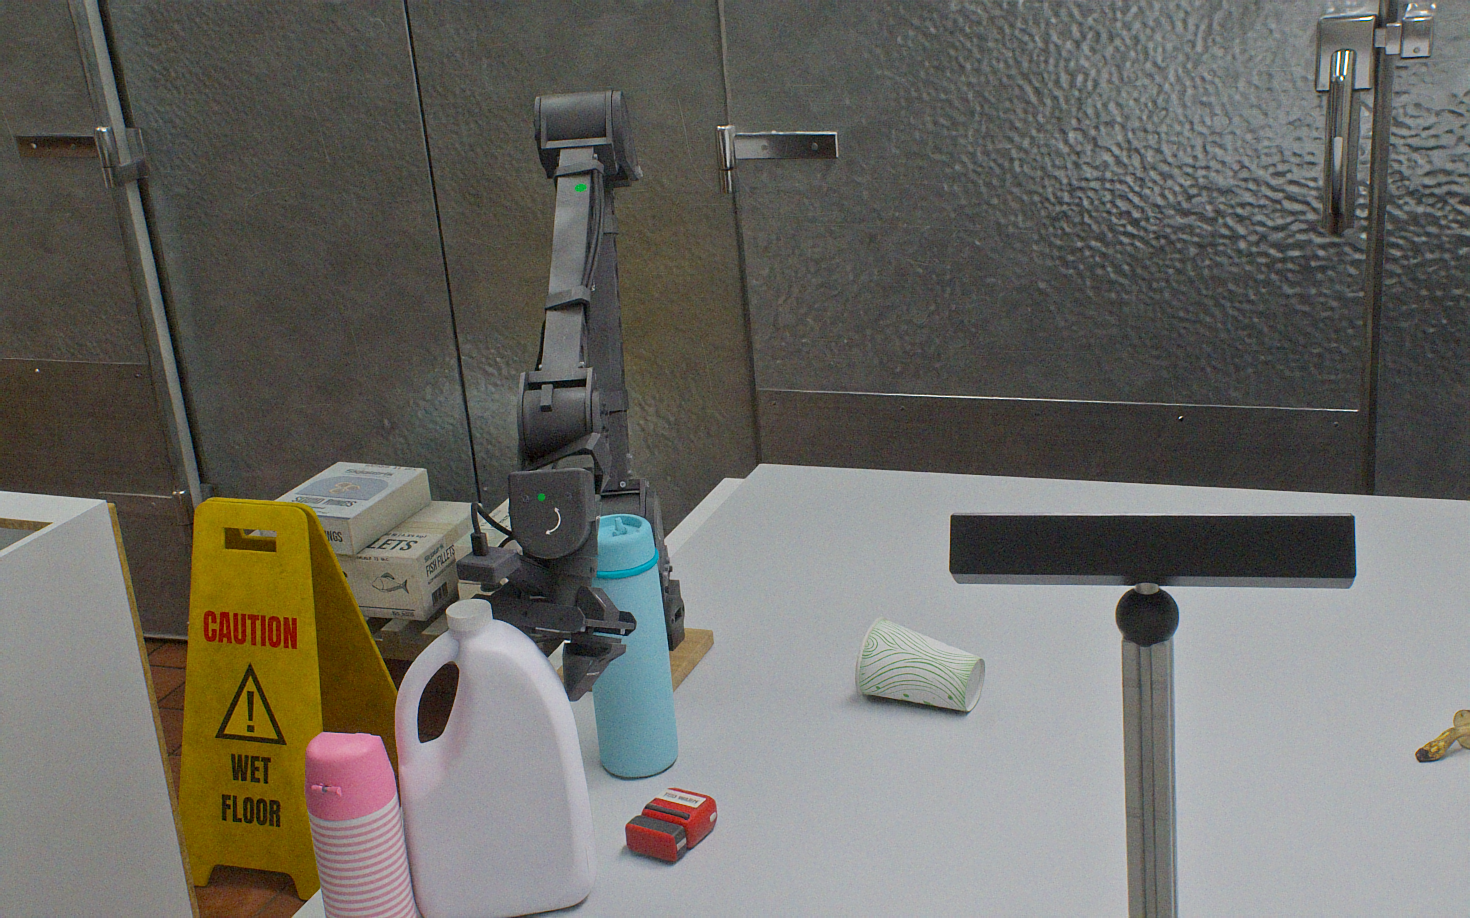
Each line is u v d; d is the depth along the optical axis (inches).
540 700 60.80
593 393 63.27
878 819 67.36
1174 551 33.10
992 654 78.36
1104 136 120.08
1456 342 120.61
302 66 142.39
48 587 98.90
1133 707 34.48
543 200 139.34
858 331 130.63
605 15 132.49
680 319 138.90
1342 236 117.33
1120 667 76.43
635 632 69.20
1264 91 115.89
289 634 122.73
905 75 123.10
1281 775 68.04
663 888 64.51
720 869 65.27
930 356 129.43
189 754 126.40
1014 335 126.80
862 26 122.96
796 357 132.98
